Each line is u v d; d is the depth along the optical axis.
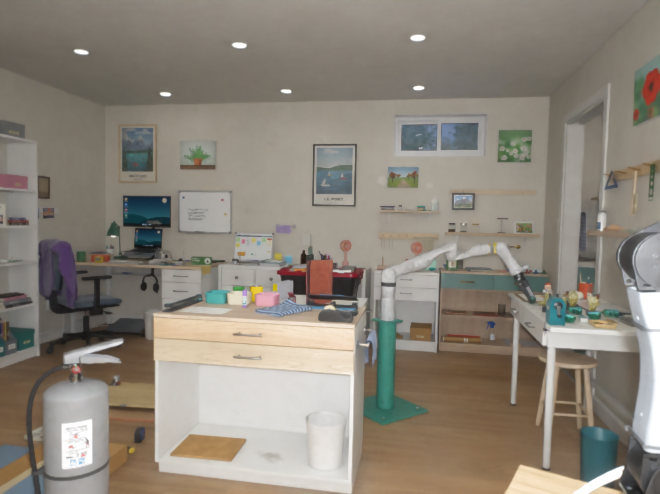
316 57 3.664
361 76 4.121
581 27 3.006
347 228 5.023
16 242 4.164
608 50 3.181
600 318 2.443
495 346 4.526
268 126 5.111
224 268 4.824
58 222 4.783
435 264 4.783
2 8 2.909
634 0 2.633
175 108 5.277
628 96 2.847
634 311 0.617
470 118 4.862
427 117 4.932
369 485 2.248
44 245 4.252
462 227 4.826
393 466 2.428
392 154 4.907
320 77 4.175
